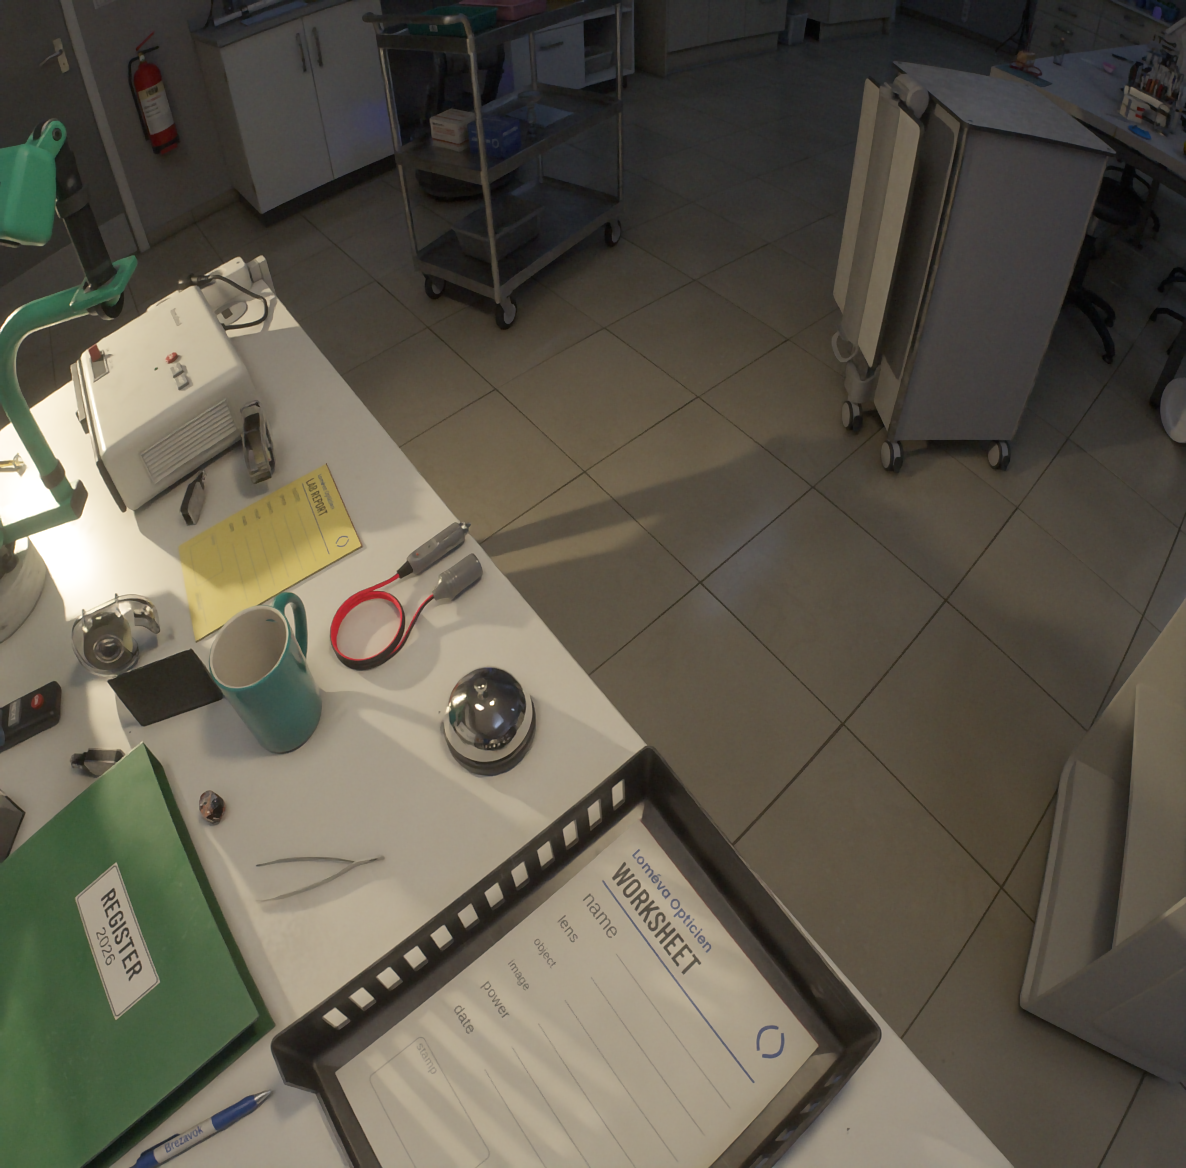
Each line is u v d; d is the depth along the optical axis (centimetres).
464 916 52.8
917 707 146.7
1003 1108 99.0
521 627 68.5
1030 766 136.2
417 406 213.5
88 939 47.3
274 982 49.7
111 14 238.7
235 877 54.6
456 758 59.7
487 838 56.5
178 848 52.2
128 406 78.3
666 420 204.0
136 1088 41.4
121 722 63.6
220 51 241.4
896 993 113.5
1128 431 199.9
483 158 189.3
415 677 65.7
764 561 172.2
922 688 149.3
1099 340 231.9
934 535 175.1
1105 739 122.2
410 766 60.4
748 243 267.7
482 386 217.4
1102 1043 96.4
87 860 51.1
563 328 234.3
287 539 76.5
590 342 228.7
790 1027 45.9
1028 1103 98.7
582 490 188.7
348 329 243.3
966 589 164.5
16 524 69.0
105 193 283.6
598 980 48.7
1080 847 118.9
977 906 120.7
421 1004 48.6
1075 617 157.8
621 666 156.8
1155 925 73.3
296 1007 48.6
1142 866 90.7
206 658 67.8
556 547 177.5
